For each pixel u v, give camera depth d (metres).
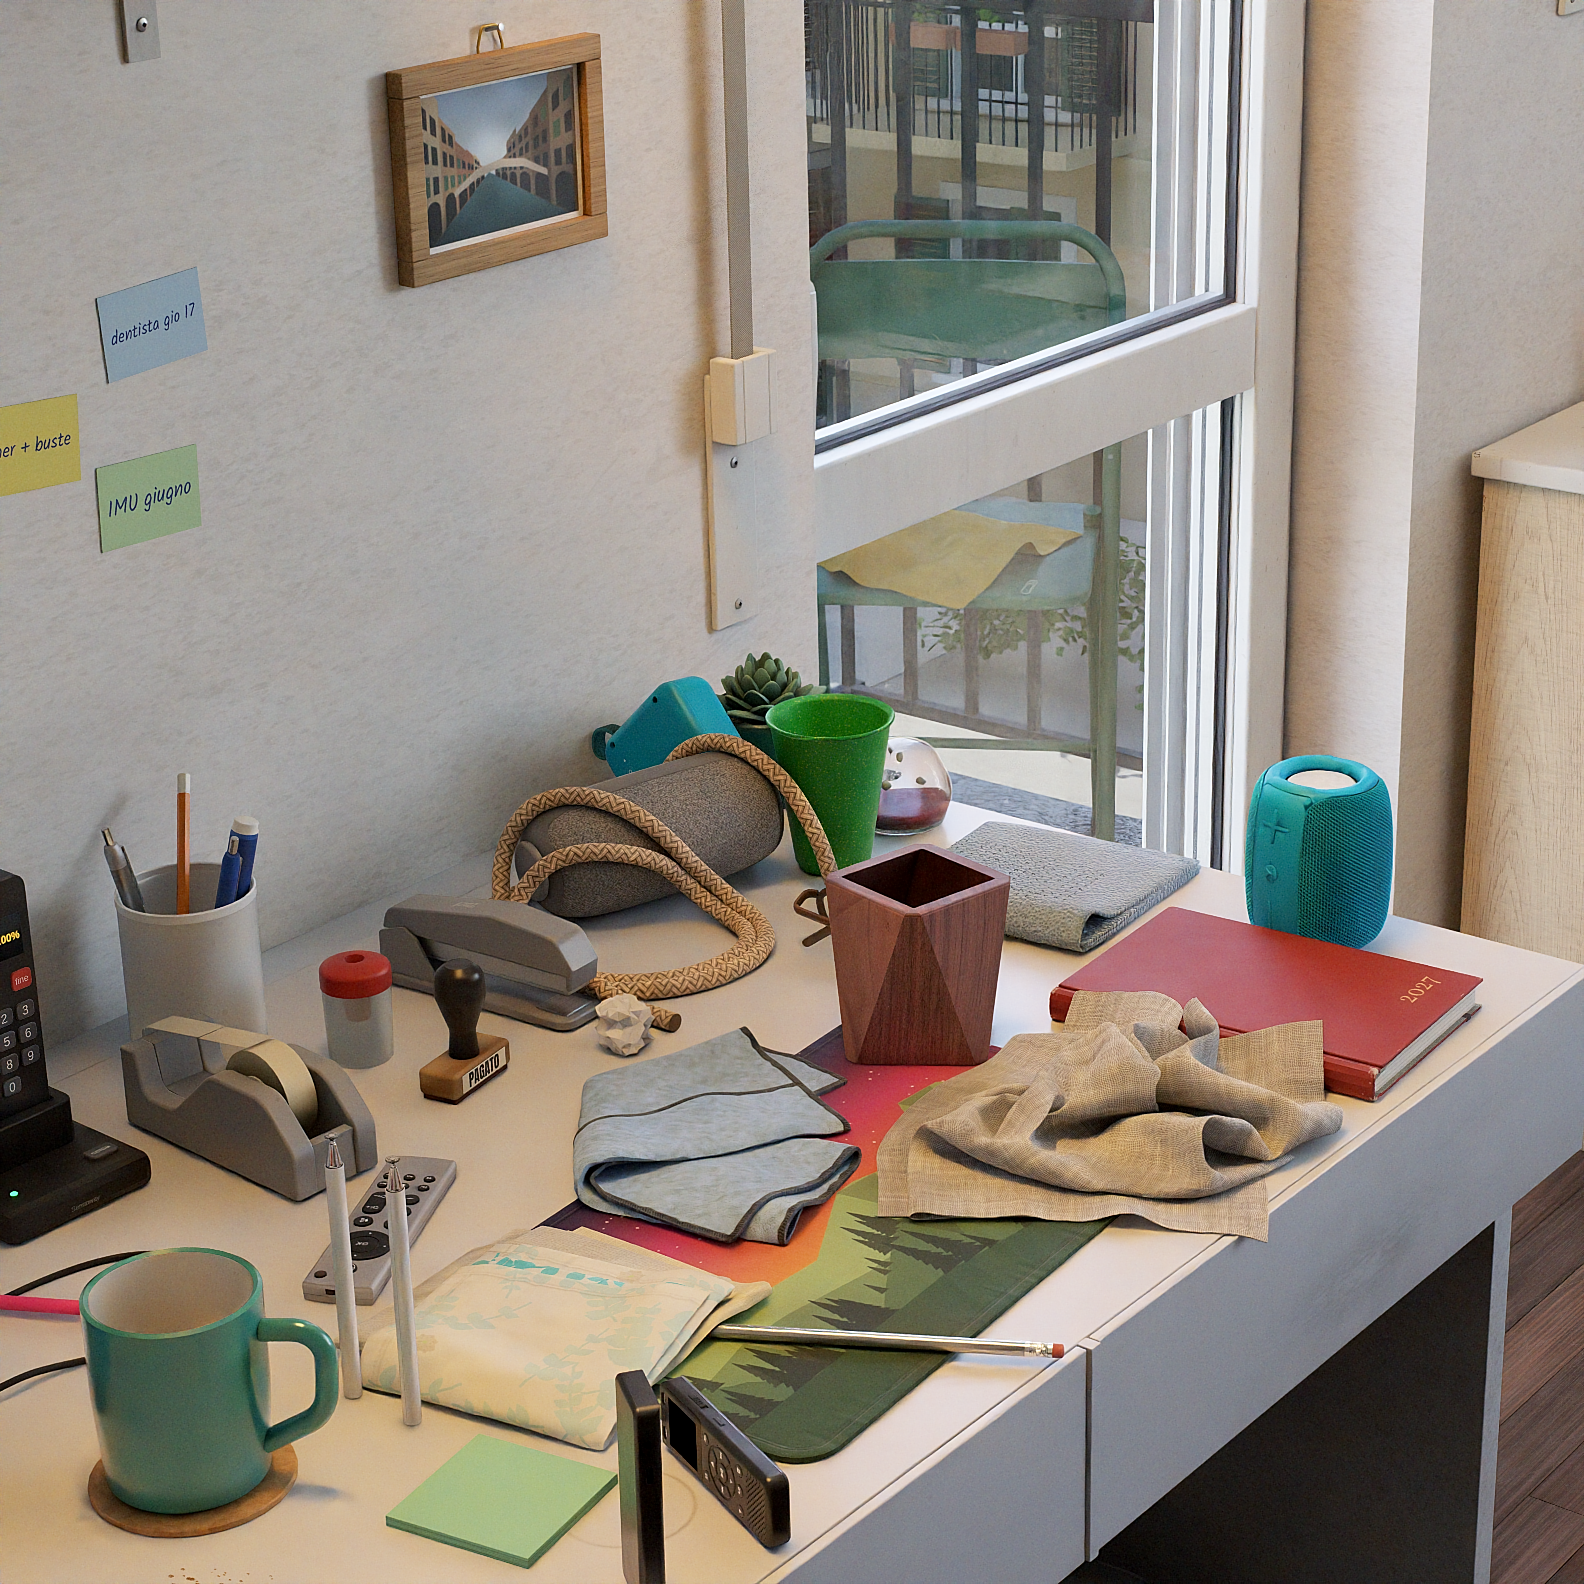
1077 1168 1.772
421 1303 1.664
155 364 1.933
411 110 2.033
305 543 2.060
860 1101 1.882
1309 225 3.188
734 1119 1.837
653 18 2.210
